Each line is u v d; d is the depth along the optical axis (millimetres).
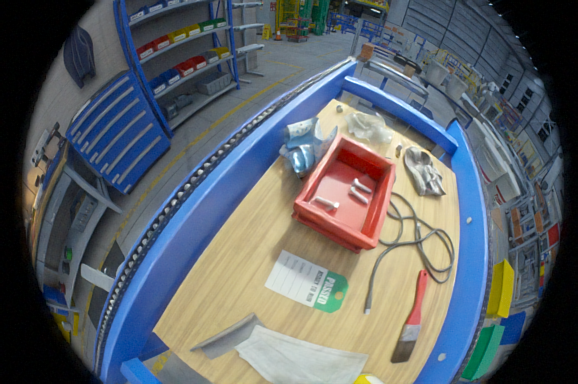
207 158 238
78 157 559
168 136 1467
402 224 312
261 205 326
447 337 152
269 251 282
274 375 157
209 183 231
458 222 335
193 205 211
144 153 1038
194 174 226
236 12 1293
